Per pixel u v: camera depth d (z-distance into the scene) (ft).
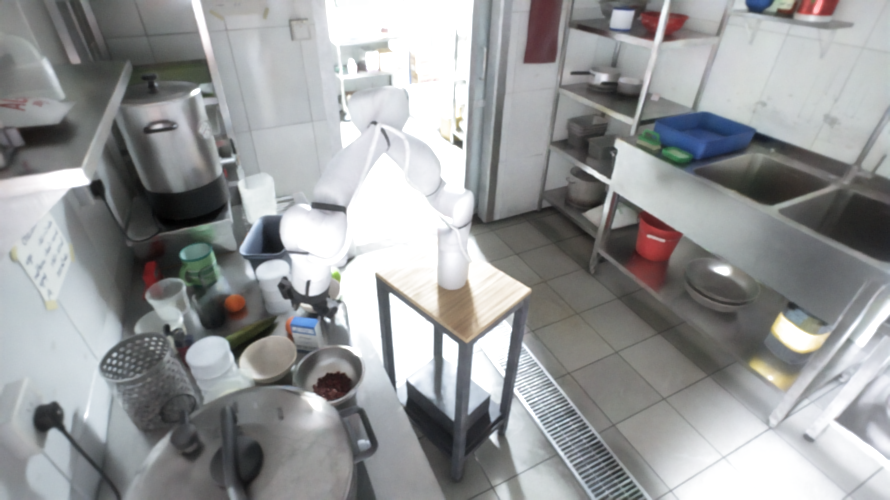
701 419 6.221
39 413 2.174
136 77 5.436
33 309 2.601
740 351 6.403
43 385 2.501
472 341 4.075
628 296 8.334
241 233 5.142
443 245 4.255
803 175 6.451
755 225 5.607
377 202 11.088
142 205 4.845
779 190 6.782
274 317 3.951
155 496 1.876
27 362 2.409
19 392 2.128
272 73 6.725
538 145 9.829
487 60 8.655
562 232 10.086
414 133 14.873
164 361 2.942
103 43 5.532
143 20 5.717
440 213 4.120
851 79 5.951
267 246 4.630
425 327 7.631
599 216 9.296
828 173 6.373
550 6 7.811
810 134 6.533
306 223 2.267
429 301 4.385
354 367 3.467
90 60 4.970
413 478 2.862
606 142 9.436
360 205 10.959
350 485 2.016
